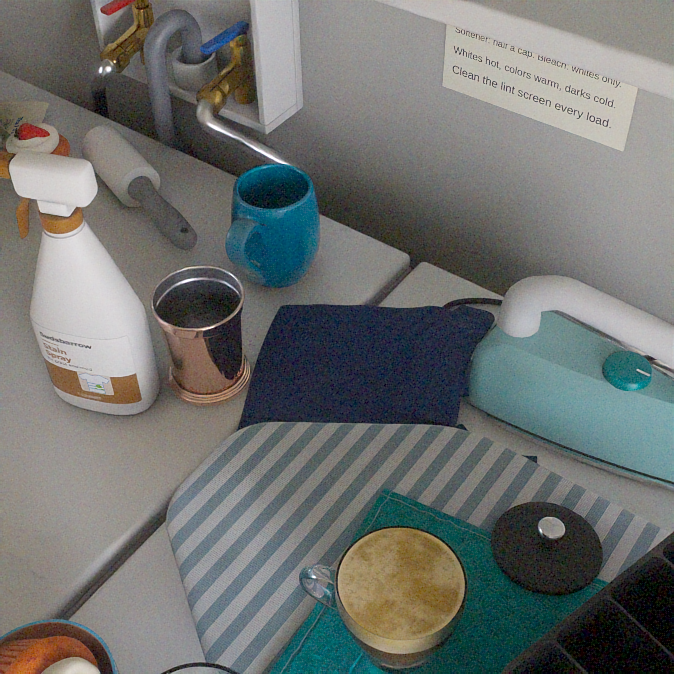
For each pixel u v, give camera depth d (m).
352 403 0.933
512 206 1.079
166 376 0.963
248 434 0.809
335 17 1.068
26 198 0.784
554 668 0.550
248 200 1.035
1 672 0.607
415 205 1.168
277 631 0.690
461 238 1.156
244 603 0.705
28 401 0.943
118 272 0.842
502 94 0.995
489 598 0.700
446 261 1.194
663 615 0.597
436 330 0.967
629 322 0.808
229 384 0.934
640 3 0.591
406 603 0.616
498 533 0.728
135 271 1.067
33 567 0.819
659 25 0.573
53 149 1.130
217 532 0.746
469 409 0.929
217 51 1.194
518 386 0.877
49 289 0.829
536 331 0.890
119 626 0.782
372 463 0.787
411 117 1.089
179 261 1.077
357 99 1.121
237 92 1.155
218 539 0.742
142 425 0.921
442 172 1.111
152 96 1.161
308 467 0.786
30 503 0.863
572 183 1.013
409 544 0.645
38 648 0.607
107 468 0.888
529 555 0.712
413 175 1.141
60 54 1.414
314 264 1.071
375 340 0.988
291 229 0.979
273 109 1.131
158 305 0.903
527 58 0.953
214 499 0.766
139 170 1.112
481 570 0.715
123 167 1.112
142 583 0.808
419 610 0.613
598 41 0.562
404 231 1.207
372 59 1.073
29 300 1.038
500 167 1.057
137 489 0.872
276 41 1.082
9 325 1.014
